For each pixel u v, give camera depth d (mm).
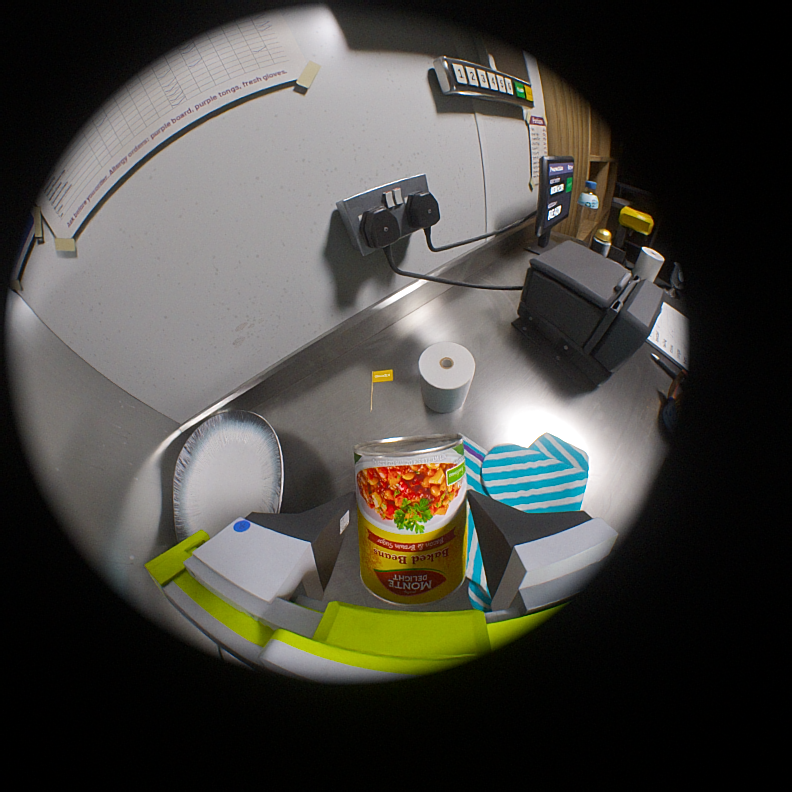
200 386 328
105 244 131
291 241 255
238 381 360
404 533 70
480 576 93
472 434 212
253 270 257
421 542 65
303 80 114
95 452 137
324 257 289
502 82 113
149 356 247
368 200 216
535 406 192
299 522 64
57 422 93
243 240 227
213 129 123
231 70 76
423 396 260
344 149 197
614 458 89
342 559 159
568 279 158
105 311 172
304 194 221
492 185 301
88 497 88
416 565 60
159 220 159
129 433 218
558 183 217
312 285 310
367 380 336
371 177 234
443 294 407
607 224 557
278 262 266
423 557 61
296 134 165
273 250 252
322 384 366
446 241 355
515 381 228
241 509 206
